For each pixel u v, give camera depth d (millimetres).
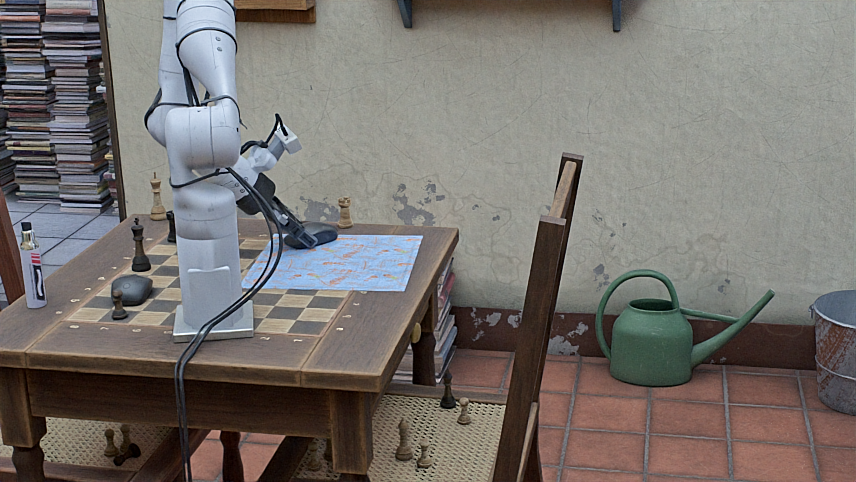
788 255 3373
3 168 5202
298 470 2068
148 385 1881
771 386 3371
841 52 3177
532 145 3410
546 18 3291
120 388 1892
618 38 3272
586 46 3295
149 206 3693
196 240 1838
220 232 1843
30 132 4994
